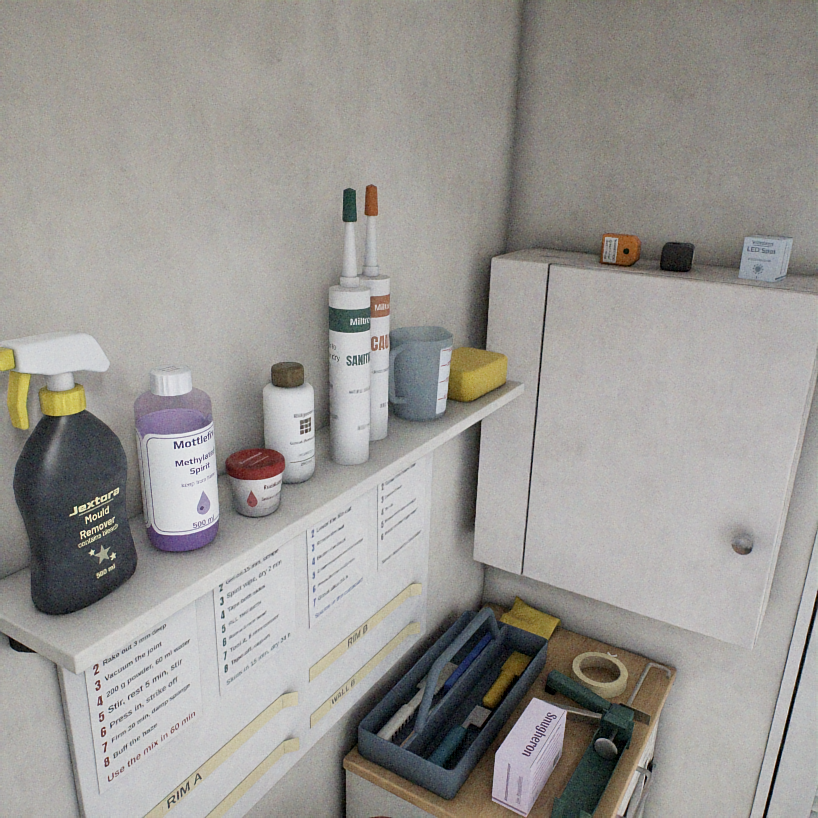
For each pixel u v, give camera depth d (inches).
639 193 51.35
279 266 36.00
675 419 47.47
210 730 37.78
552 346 50.45
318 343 39.81
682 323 45.63
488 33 48.66
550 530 54.47
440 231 48.45
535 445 53.19
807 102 44.93
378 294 37.30
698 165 48.96
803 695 55.01
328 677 46.64
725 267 49.52
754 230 48.29
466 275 52.78
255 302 35.08
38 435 23.26
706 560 48.95
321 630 44.85
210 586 27.47
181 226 30.50
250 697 40.11
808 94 44.79
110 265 28.03
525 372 52.07
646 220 51.59
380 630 51.32
